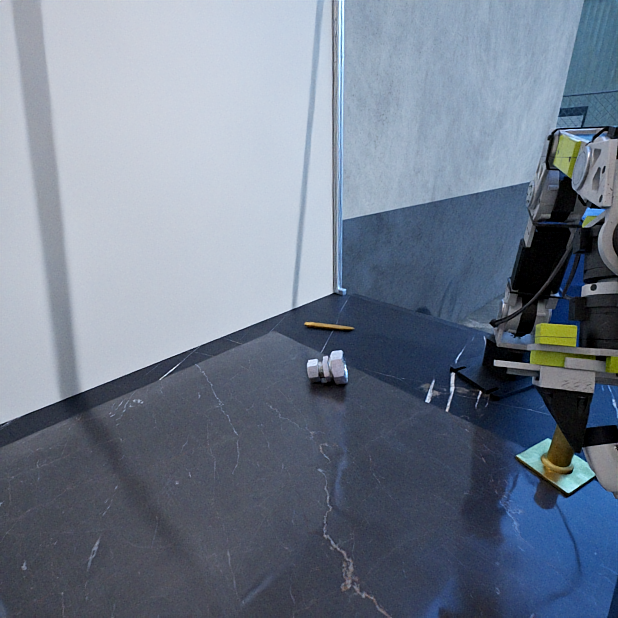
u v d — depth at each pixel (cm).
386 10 137.4
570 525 46.8
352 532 46.7
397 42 146.1
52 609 39.5
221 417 67.6
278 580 41.7
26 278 64.2
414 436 61.9
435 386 74.8
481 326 261.5
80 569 43.3
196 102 76.0
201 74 75.1
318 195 107.5
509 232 287.9
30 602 40.2
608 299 33.5
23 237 62.3
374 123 150.4
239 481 54.3
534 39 224.3
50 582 42.0
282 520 48.4
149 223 76.2
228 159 84.5
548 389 35.2
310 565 43.1
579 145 41.1
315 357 86.3
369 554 44.1
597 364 33.8
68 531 47.7
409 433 62.6
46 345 69.2
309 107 96.4
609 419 64.6
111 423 66.8
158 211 76.8
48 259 65.6
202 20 72.4
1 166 57.9
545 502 49.9
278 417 67.2
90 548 45.6
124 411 69.9
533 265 63.1
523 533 46.0
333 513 49.2
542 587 40.3
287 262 106.4
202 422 66.5
